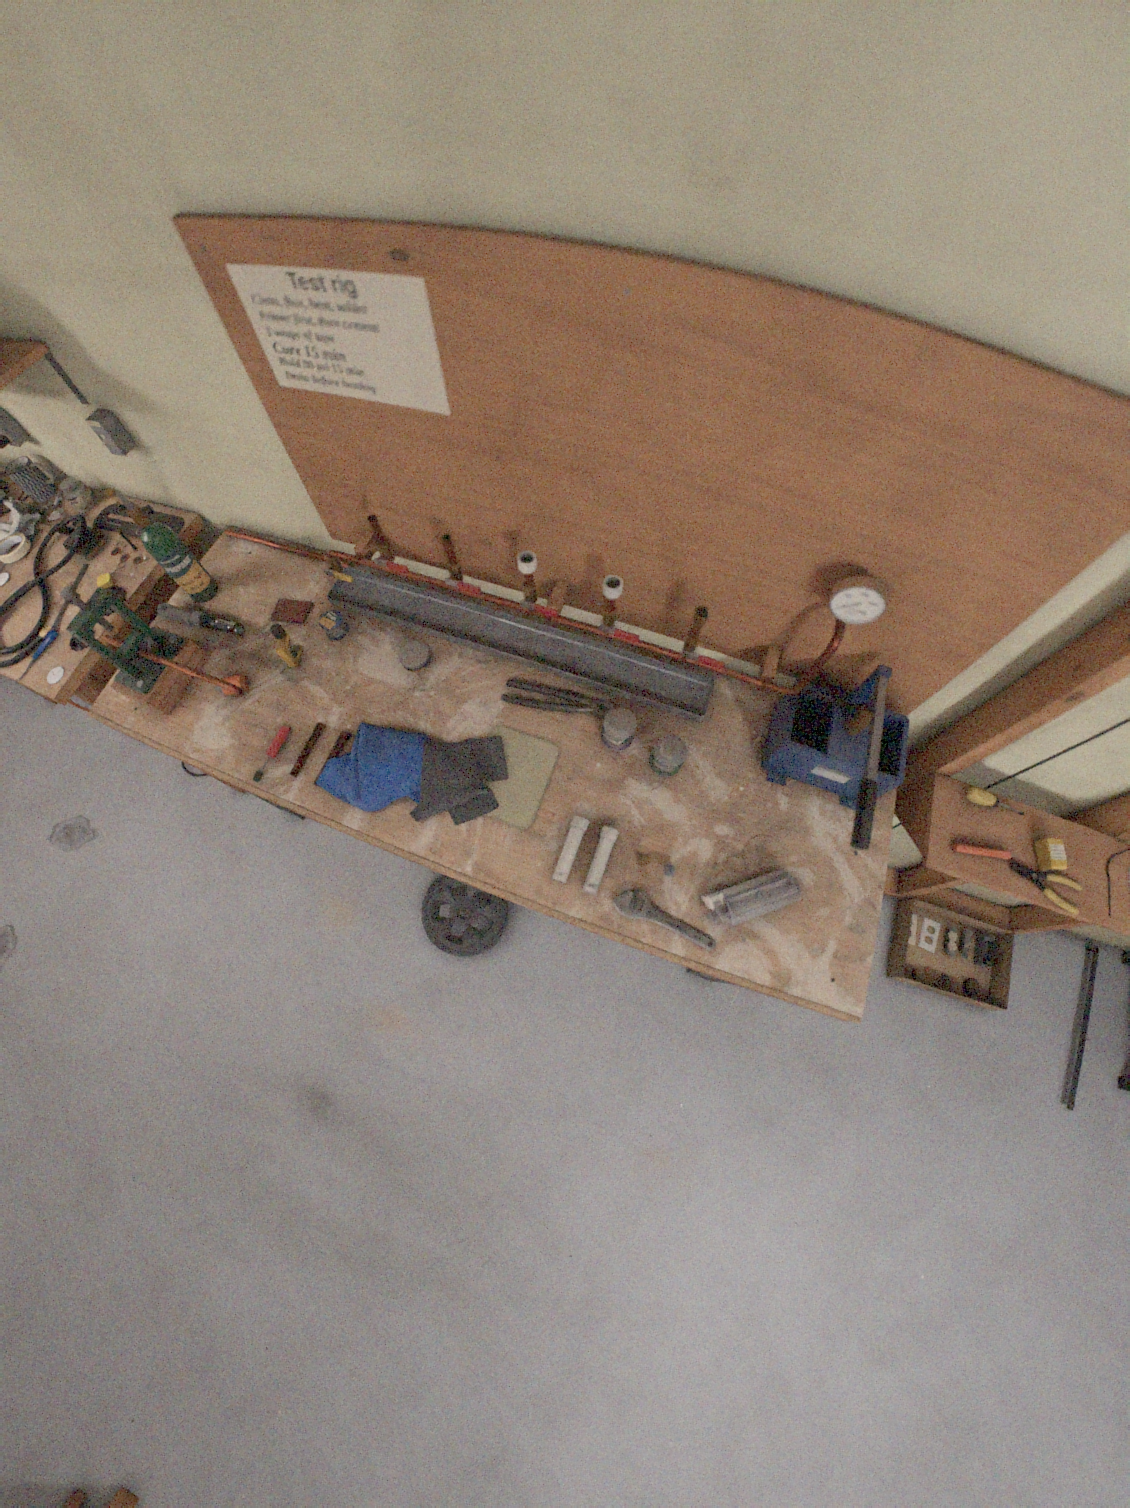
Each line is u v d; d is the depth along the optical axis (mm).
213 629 1167
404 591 1225
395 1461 1139
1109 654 624
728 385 590
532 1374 1232
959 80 311
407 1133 1505
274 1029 1617
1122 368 414
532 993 1677
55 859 1826
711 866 975
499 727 1083
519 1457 1146
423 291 603
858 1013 867
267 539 1303
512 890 958
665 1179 1455
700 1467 1134
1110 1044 1553
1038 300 401
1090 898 899
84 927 1727
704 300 514
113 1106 1494
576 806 1021
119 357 881
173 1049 1578
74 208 624
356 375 754
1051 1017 1603
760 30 325
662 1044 1614
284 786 1035
